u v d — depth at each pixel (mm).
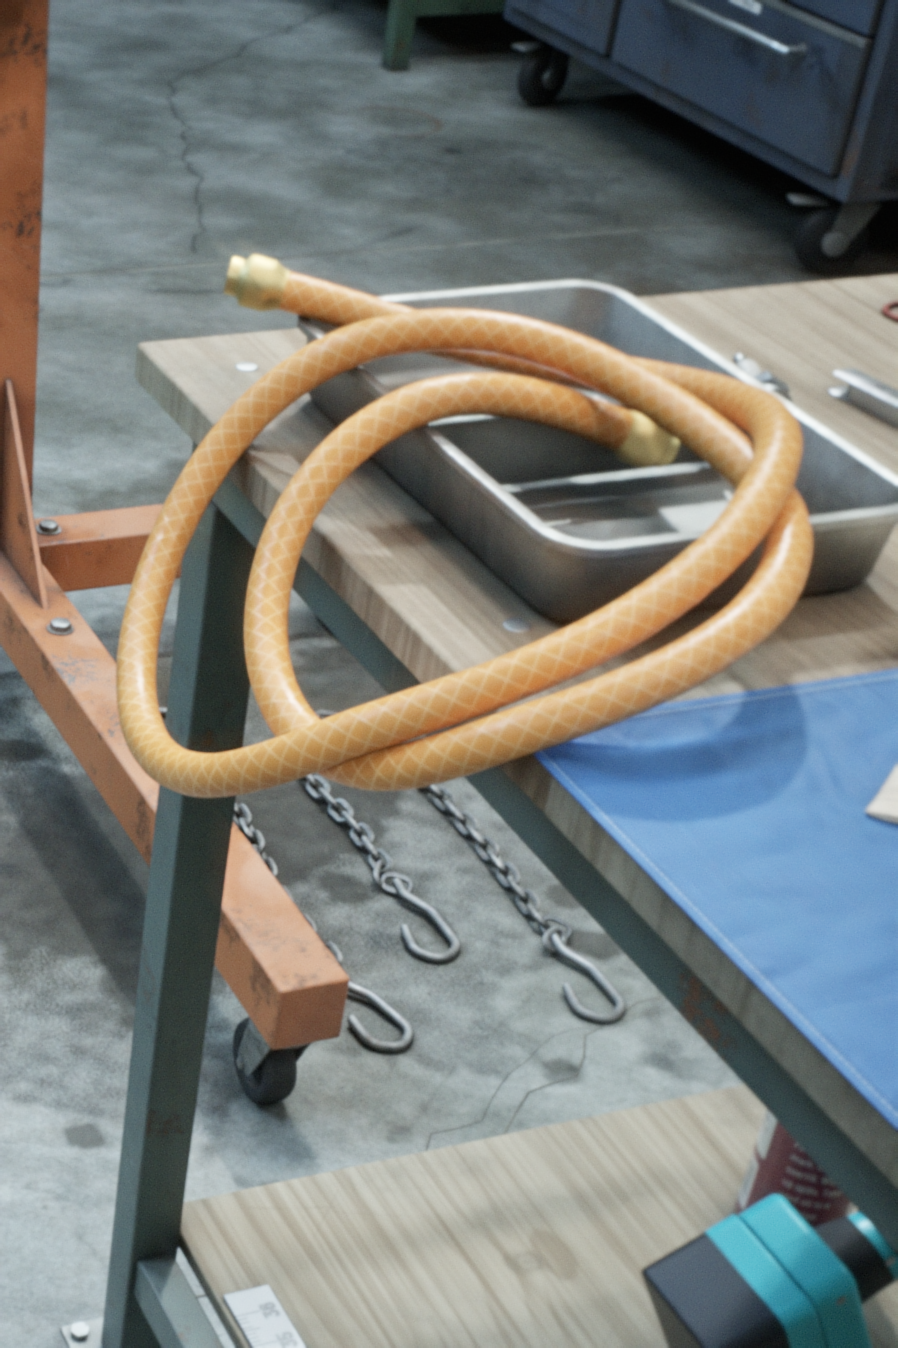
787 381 1067
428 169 3852
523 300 1042
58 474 2793
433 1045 1909
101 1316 1636
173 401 1038
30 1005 1928
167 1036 1264
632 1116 1472
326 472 892
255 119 4041
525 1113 1842
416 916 2061
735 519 797
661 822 747
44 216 3567
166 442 2886
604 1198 1407
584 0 3884
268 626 877
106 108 4054
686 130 4108
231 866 1833
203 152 3872
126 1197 1352
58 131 3930
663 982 772
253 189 3722
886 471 892
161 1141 1312
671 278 3468
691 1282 1211
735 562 793
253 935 1758
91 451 2854
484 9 4323
